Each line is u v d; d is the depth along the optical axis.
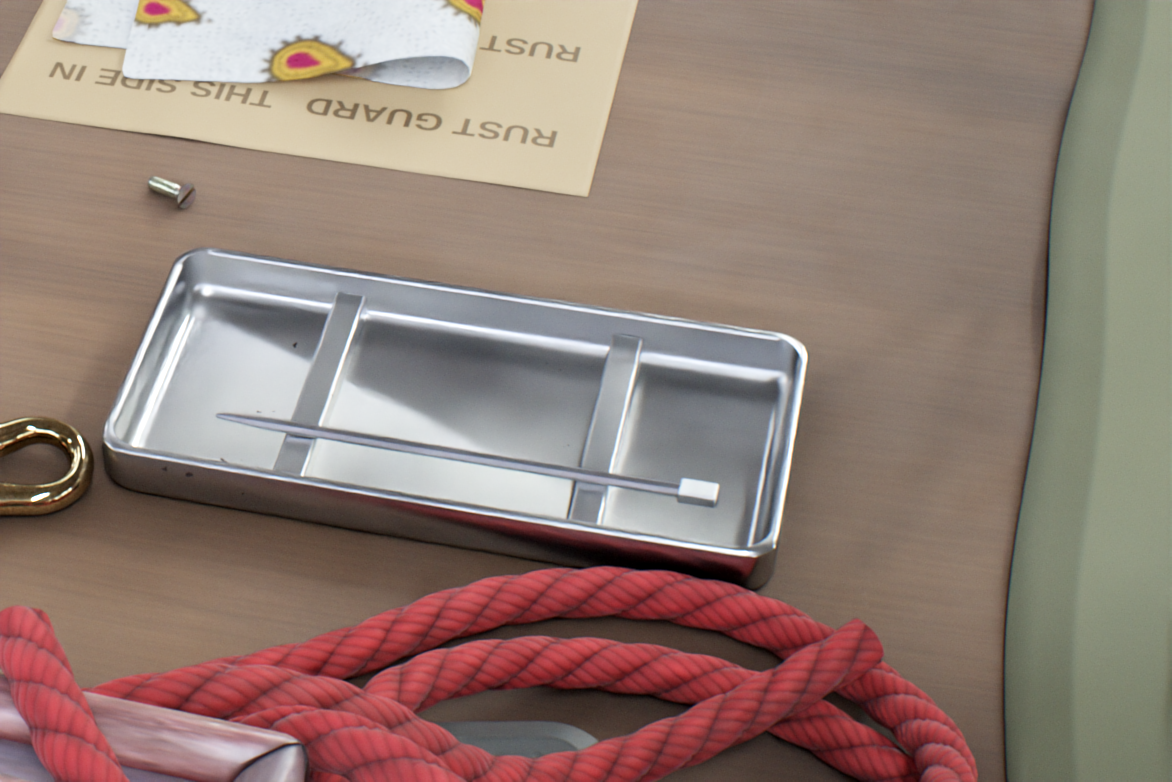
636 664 0.571
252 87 0.753
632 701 0.577
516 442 0.637
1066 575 0.591
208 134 0.738
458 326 0.667
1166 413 0.629
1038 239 0.684
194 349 0.669
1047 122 0.720
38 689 0.451
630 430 0.637
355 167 0.724
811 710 0.557
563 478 0.616
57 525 0.629
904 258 0.682
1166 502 0.605
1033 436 0.626
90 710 0.451
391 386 0.654
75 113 0.749
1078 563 0.594
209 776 0.456
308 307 0.677
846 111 0.729
